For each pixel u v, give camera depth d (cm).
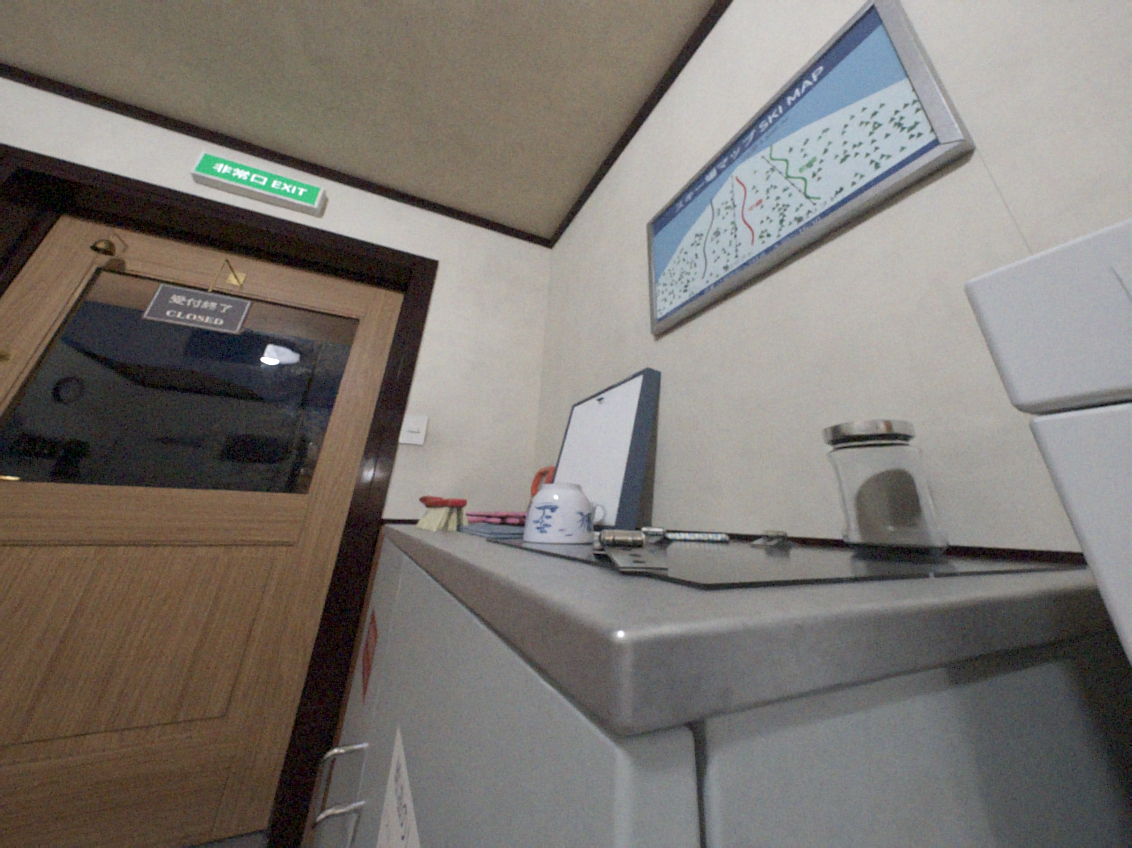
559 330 143.4
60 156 110.2
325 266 143.7
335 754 42.0
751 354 63.1
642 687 8.3
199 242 131.2
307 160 138.0
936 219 44.1
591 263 130.5
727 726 9.2
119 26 101.0
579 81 110.6
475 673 16.9
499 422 137.3
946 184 44.0
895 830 10.1
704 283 74.8
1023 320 12.3
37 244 114.2
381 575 69.8
